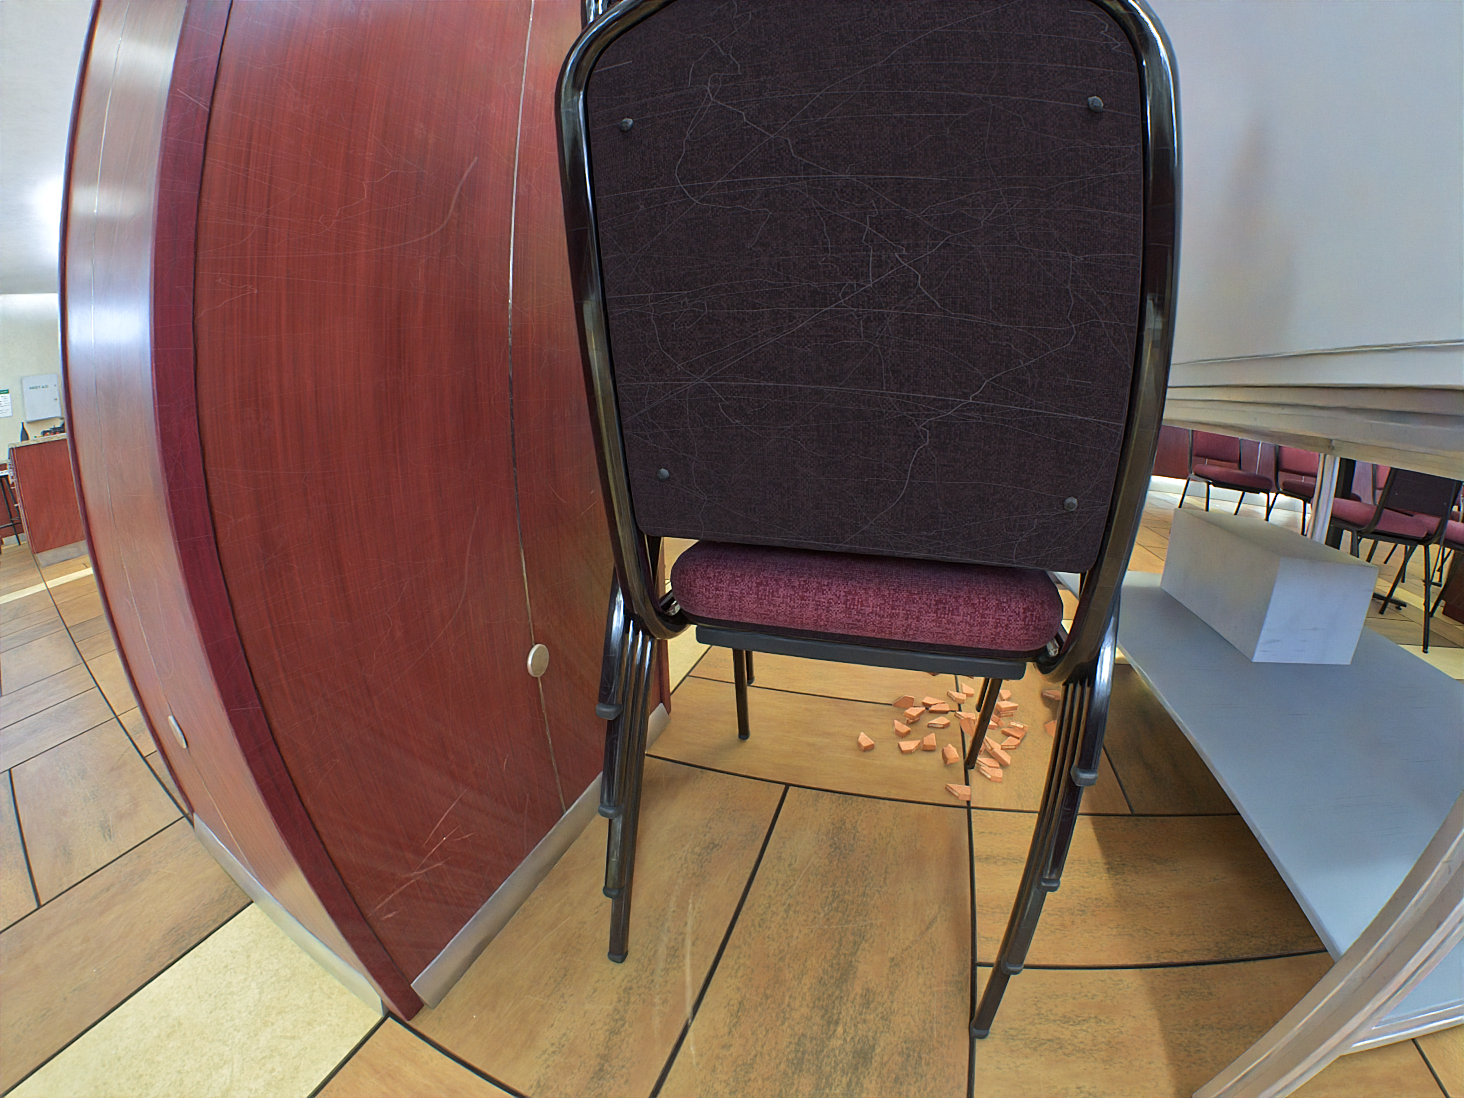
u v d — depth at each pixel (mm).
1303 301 268
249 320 257
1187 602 914
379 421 390
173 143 159
